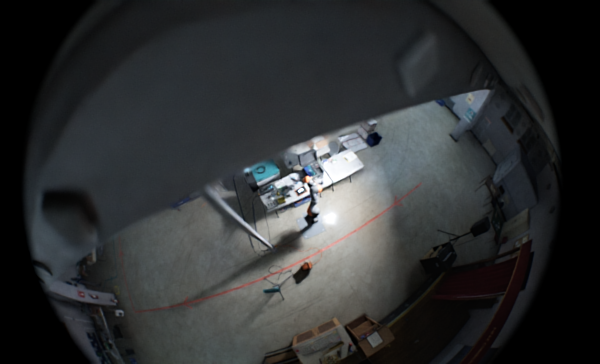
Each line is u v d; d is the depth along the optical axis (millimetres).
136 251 3620
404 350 1830
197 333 2608
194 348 2341
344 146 5062
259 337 2681
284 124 602
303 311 2999
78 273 2149
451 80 816
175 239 3874
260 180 4149
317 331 2368
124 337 1813
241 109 469
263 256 3667
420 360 1483
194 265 3542
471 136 5147
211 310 2983
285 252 3697
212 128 471
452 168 4529
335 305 3018
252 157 669
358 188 4385
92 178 295
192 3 158
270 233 3932
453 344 1266
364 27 354
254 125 544
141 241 3797
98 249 3333
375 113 792
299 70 437
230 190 4548
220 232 3975
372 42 414
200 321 2801
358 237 3756
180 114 375
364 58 470
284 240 3836
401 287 3012
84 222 304
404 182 4387
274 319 2921
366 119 804
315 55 409
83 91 125
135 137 335
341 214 4068
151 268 3404
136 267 3358
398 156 4853
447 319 1929
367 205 4134
